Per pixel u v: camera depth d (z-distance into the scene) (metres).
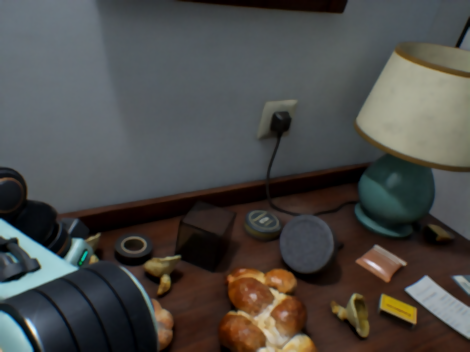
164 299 0.685
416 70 0.768
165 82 0.739
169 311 0.668
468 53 0.893
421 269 0.871
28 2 0.586
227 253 0.802
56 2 0.601
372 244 0.911
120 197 0.811
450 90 0.745
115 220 0.796
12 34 0.595
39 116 0.663
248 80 0.826
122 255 0.726
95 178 0.764
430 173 0.898
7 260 0.239
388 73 0.822
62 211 0.765
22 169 0.692
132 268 0.730
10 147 0.666
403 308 0.747
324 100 0.961
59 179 0.731
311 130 0.990
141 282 0.707
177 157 0.831
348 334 0.695
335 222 0.955
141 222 0.831
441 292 0.820
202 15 0.713
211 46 0.749
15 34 0.596
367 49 0.949
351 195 1.070
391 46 0.984
